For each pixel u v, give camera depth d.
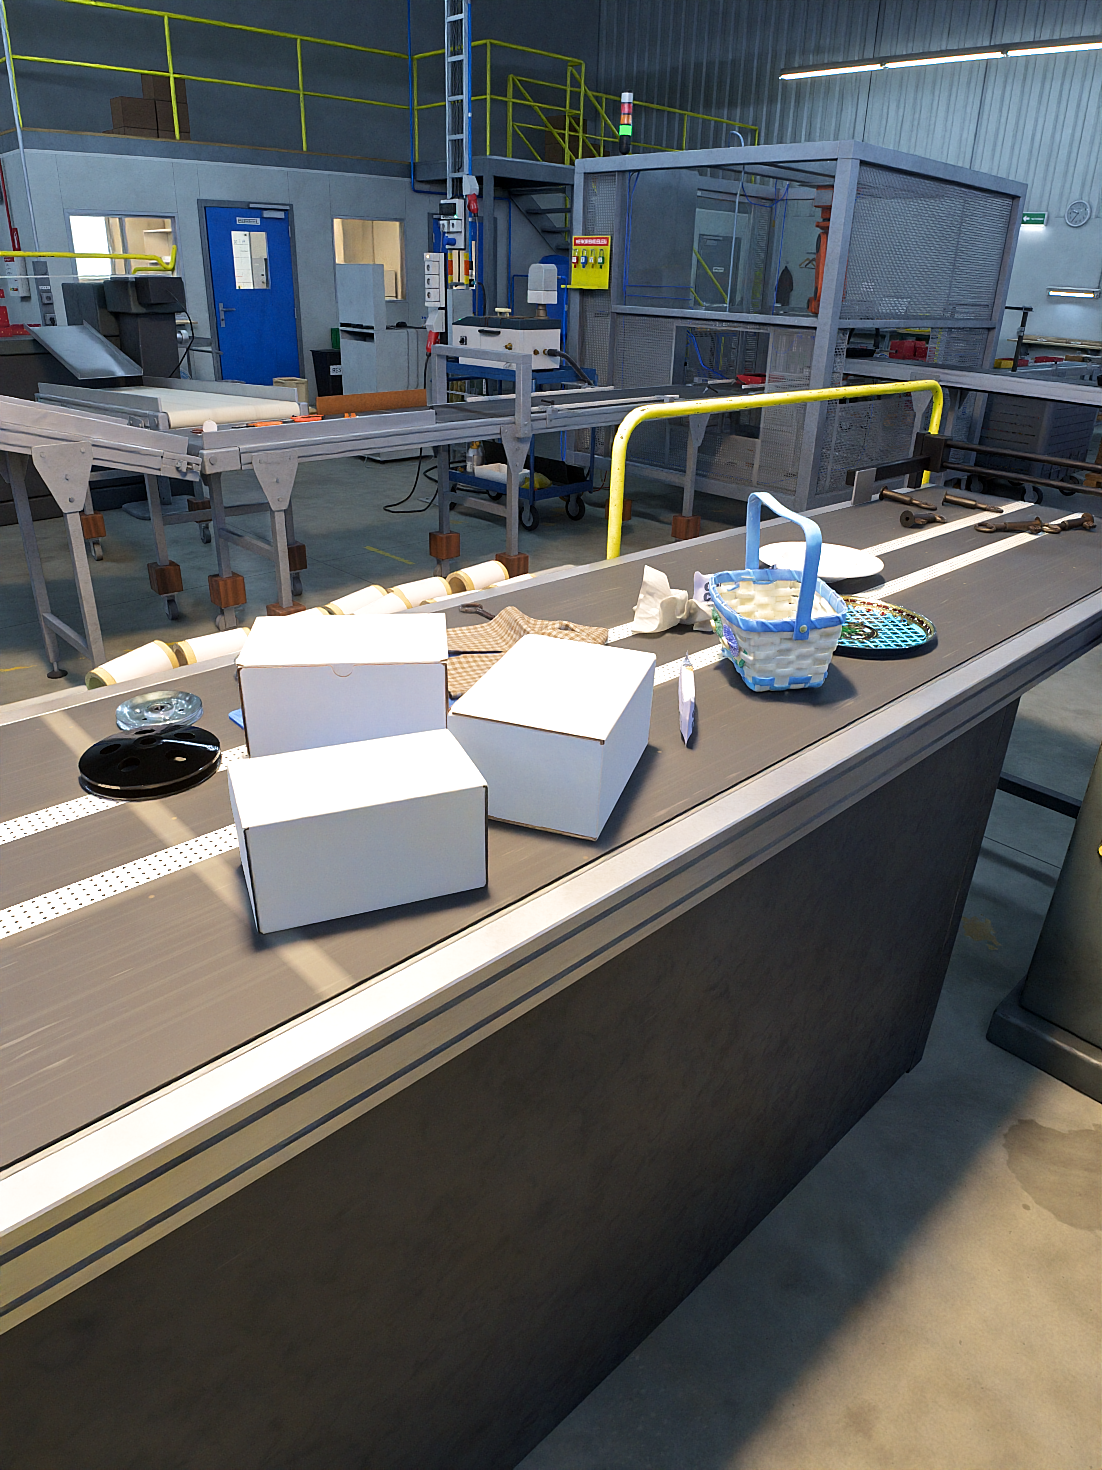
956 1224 1.596
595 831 0.911
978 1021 2.050
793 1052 1.393
